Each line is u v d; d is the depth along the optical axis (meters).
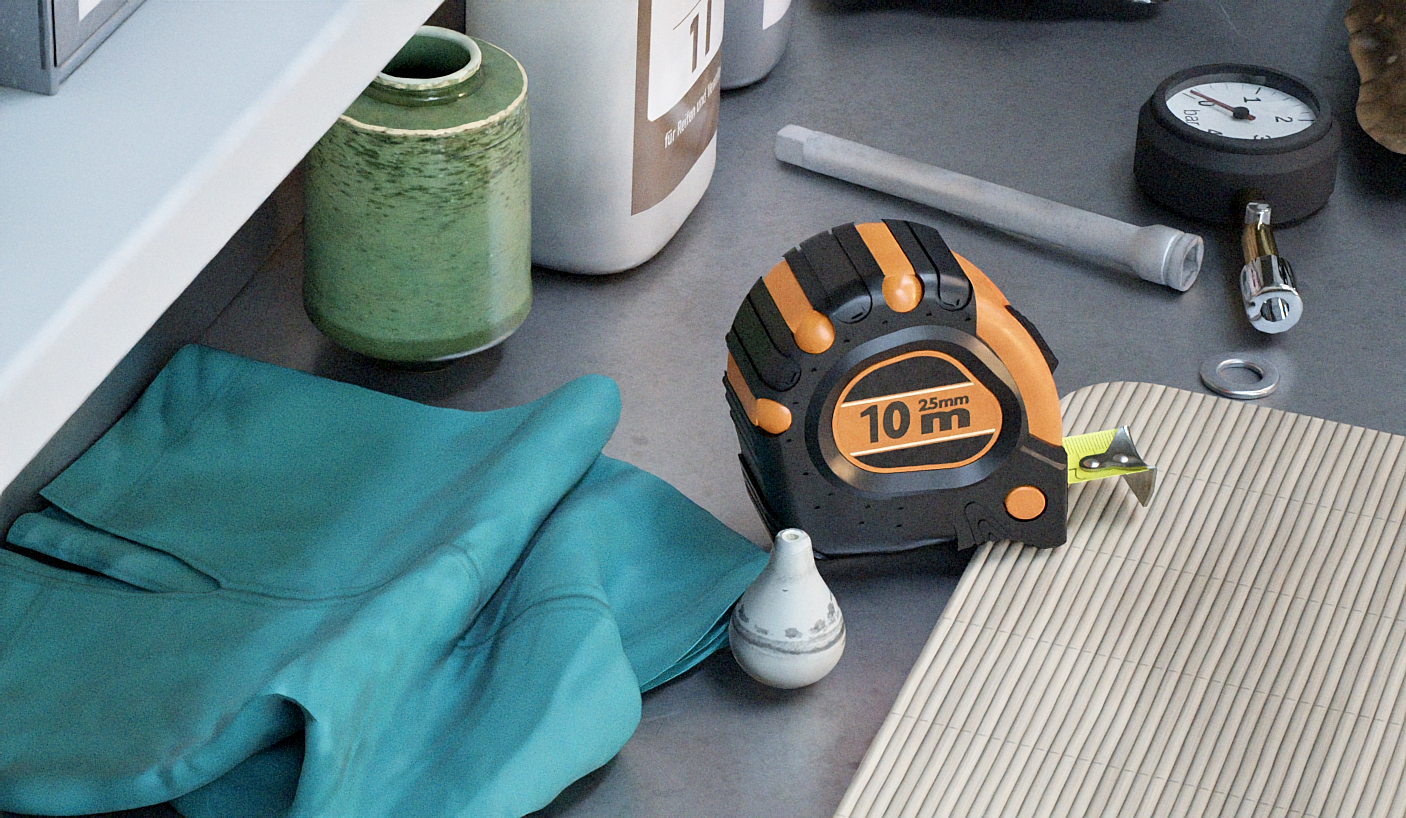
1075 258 1.353
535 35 1.301
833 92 1.450
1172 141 1.365
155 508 1.228
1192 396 1.275
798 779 1.124
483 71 1.264
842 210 1.381
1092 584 1.192
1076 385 1.289
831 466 1.175
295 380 1.278
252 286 1.344
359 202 1.252
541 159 1.323
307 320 1.326
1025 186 1.393
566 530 1.171
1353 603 1.183
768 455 1.174
